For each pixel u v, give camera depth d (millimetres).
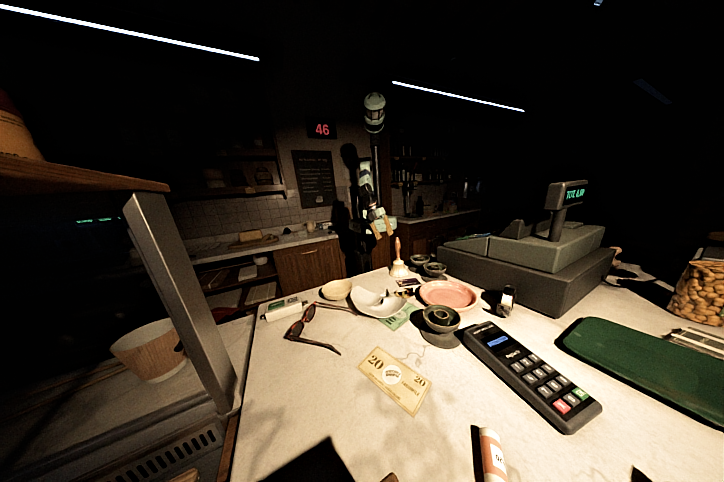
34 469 256
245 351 454
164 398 357
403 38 2191
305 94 1868
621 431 233
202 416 313
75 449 274
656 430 231
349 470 221
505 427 247
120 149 1248
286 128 1861
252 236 1656
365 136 2255
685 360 302
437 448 233
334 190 2212
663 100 3697
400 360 359
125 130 1265
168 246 253
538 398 257
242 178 1644
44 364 1093
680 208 2050
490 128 3012
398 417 269
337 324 477
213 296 1728
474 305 464
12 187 141
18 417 346
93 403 360
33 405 352
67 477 257
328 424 268
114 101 1191
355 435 253
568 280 393
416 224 2164
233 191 1585
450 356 358
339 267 1851
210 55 1306
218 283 1445
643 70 2084
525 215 3345
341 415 277
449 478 208
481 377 313
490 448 213
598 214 5552
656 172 4697
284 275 1617
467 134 2775
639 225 4080
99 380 399
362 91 2116
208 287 1422
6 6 937
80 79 1115
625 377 279
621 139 5056
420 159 2503
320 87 1915
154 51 1198
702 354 302
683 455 209
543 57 2747
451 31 2128
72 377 407
